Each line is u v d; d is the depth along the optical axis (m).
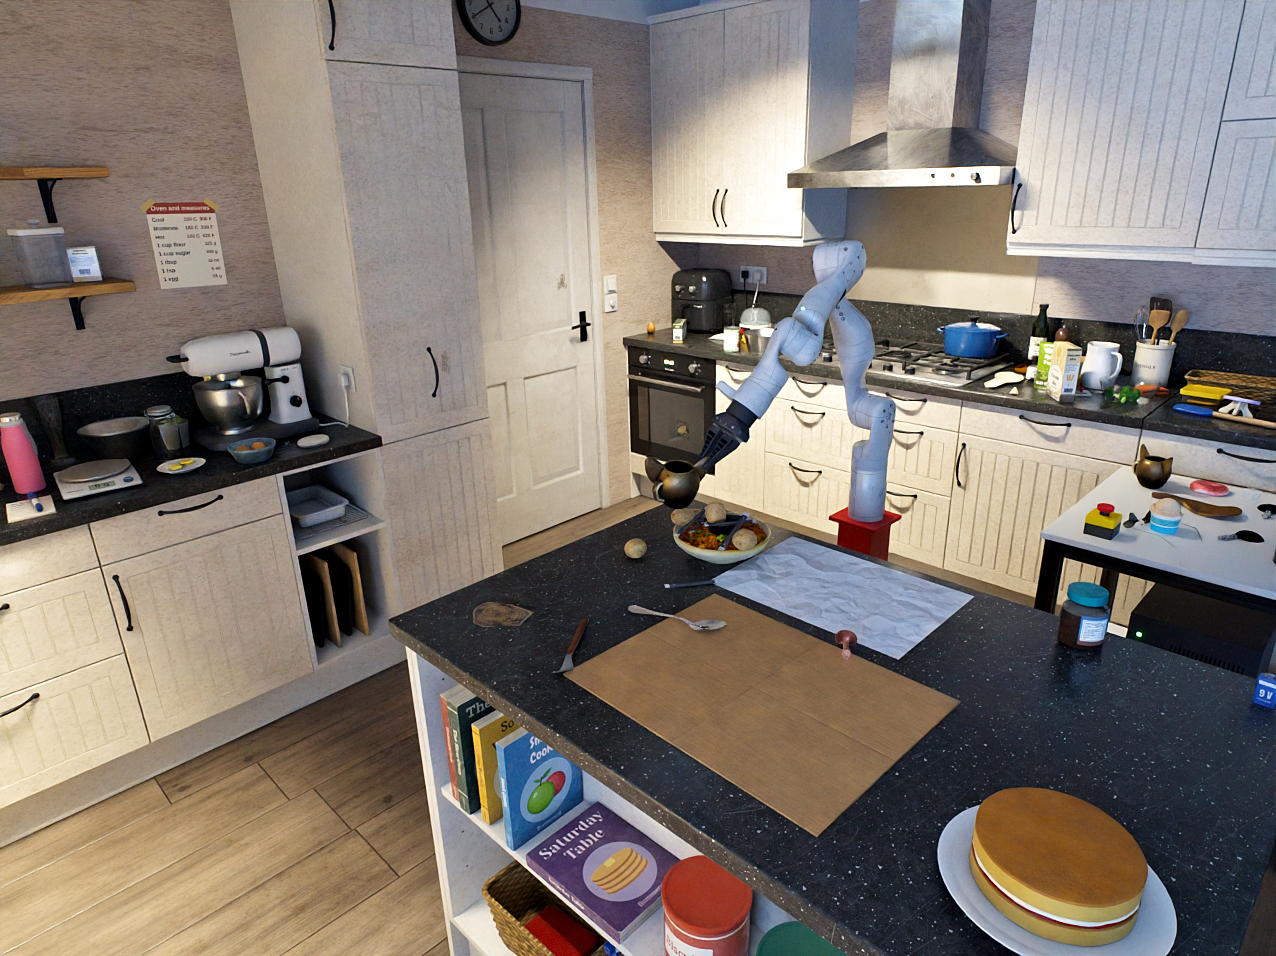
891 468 3.338
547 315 3.857
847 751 1.144
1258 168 2.441
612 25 3.731
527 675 1.349
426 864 2.133
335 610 2.781
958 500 3.167
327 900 2.033
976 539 3.157
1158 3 2.505
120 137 2.496
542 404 3.960
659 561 1.737
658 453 4.299
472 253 2.789
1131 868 0.851
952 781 1.087
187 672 2.417
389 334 2.636
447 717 1.545
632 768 1.128
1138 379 2.979
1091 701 1.241
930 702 1.244
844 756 1.134
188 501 2.310
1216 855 0.958
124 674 2.292
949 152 3.028
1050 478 2.897
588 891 1.373
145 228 2.598
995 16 3.163
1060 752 1.135
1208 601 2.268
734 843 0.996
